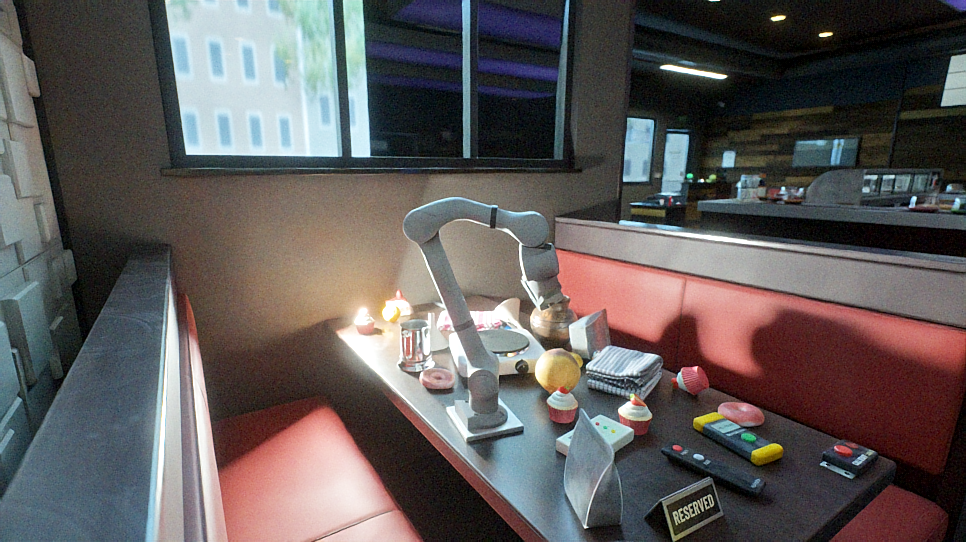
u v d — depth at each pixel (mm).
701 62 5980
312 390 1785
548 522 736
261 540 1065
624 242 1925
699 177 10147
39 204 1099
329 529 1098
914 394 1169
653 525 729
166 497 369
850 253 1274
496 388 959
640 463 884
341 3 1619
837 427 1325
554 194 2243
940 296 1133
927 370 1143
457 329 970
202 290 1519
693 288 1652
